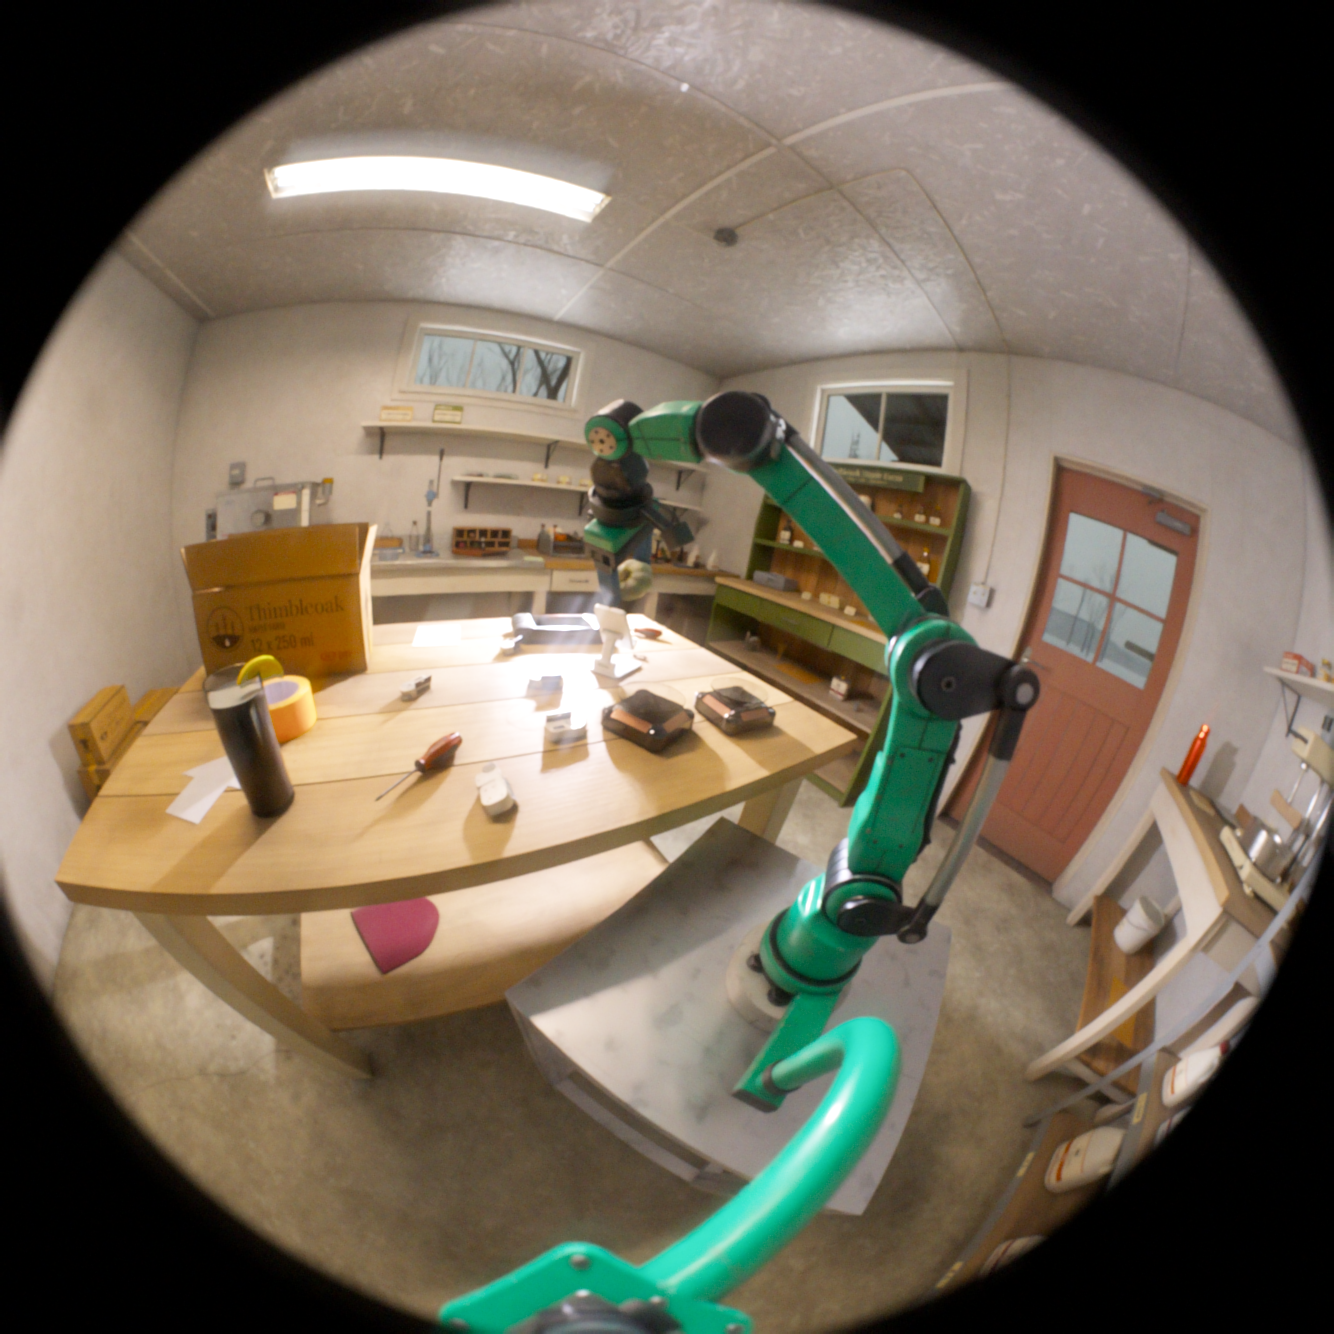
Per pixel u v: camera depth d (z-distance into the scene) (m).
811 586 2.364
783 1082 0.158
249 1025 0.334
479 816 0.353
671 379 2.556
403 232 0.724
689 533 0.307
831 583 2.234
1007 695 0.152
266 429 1.253
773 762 0.533
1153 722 0.744
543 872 1.002
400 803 0.339
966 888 1.234
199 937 0.179
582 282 1.427
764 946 0.318
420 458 1.934
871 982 0.338
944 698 0.180
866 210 0.558
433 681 0.601
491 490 2.277
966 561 1.519
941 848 1.500
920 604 0.235
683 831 1.547
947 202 0.342
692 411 0.221
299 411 1.341
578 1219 0.215
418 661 0.663
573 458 2.476
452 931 0.749
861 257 0.842
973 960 0.877
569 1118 0.481
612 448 0.259
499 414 2.075
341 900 0.230
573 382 2.261
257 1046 0.297
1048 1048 0.400
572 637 0.874
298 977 0.560
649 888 0.477
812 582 2.353
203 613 0.354
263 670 0.246
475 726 0.503
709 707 0.620
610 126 0.349
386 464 1.828
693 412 0.220
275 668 0.261
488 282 1.342
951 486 1.493
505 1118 0.443
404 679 0.587
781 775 0.523
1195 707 0.513
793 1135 0.168
